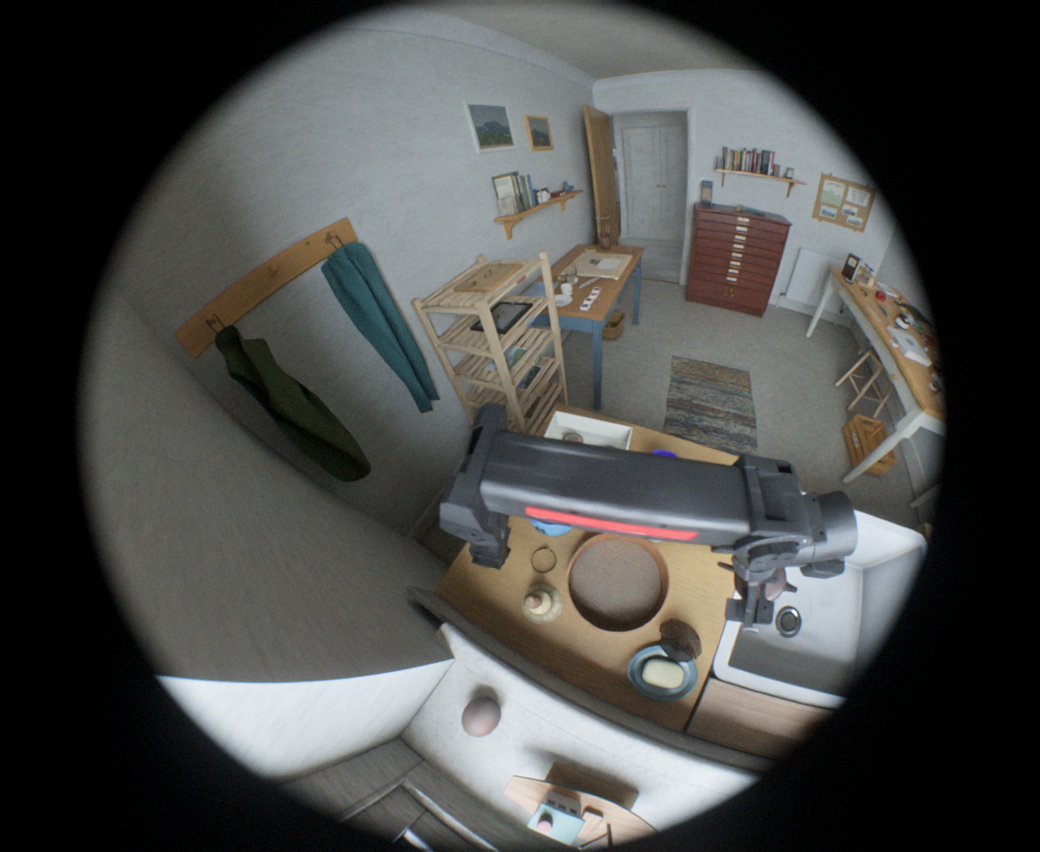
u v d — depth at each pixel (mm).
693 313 2372
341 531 574
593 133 1557
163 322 371
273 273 560
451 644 328
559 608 445
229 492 259
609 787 154
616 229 2655
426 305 1056
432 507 1565
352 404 982
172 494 147
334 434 793
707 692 272
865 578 352
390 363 979
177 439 219
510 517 601
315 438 816
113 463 92
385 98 574
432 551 1480
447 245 1114
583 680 354
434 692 282
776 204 1511
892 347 669
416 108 681
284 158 458
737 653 418
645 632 382
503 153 1145
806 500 152
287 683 100
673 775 147
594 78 1396
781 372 1645
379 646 227
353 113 531
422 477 1445
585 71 1238
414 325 1124
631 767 170
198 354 470
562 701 254
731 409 1580
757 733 189
